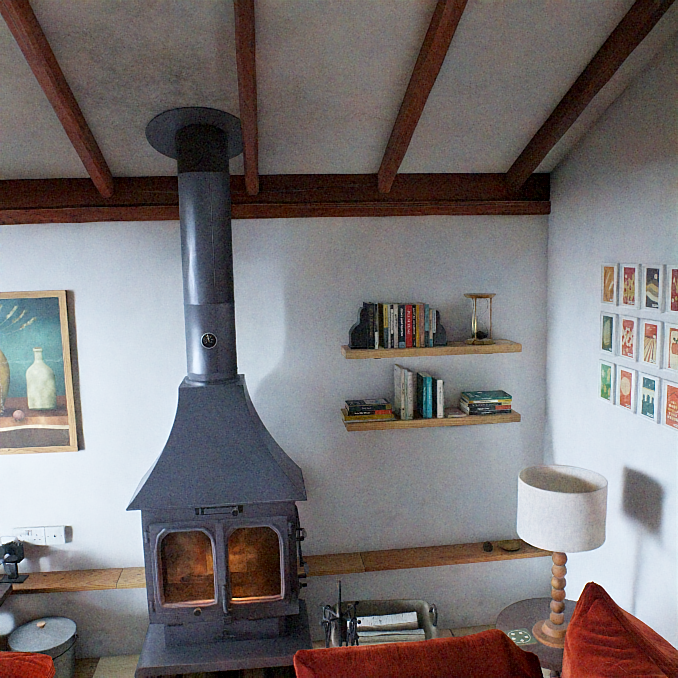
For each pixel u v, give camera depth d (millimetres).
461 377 3177
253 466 2588
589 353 2781
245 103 2229
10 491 2994
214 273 2549
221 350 2597
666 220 2204
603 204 2614
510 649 1839
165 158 2727
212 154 2499
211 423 2581
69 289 2914
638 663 1582
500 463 3257
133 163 2749
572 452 2972
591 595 1816
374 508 3211
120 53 2045
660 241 2245
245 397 2597
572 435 2967
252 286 3006
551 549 2175
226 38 2014
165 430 3043
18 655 2306
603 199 2612
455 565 3142
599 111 2559
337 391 3114
